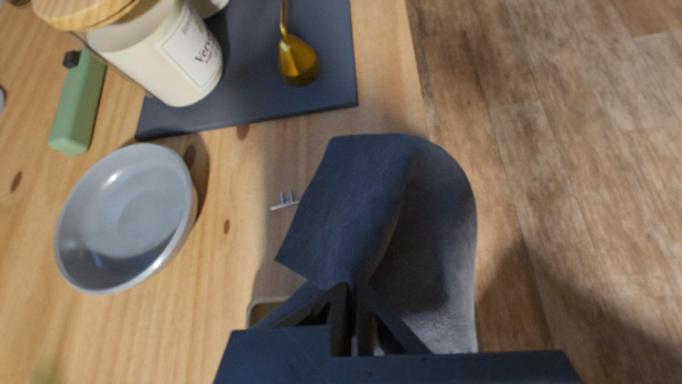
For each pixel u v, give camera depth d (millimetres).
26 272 235
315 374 71
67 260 200
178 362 185
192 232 216
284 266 192
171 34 190
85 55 286
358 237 140
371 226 144
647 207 936
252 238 204
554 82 1151
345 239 143
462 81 1239
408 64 229
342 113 226
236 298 191
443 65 1288
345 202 179
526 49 1229
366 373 70
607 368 819
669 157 973
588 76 1131
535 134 1094
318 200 197
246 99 241
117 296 210
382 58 236
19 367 207
